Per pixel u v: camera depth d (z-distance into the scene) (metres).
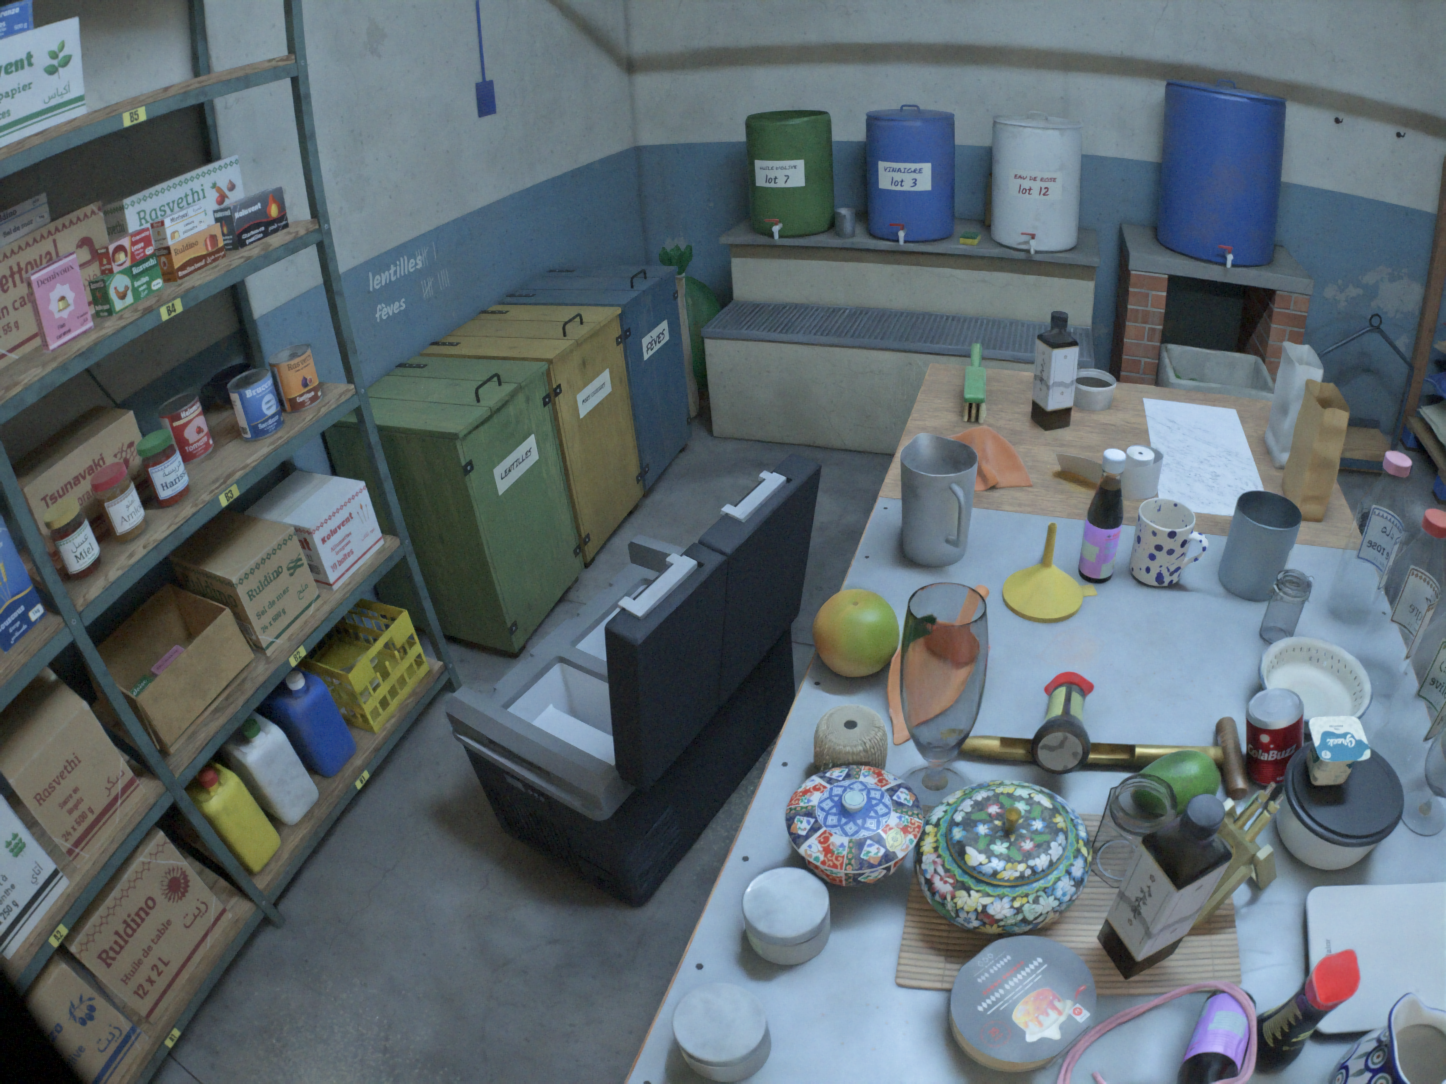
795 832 0.704
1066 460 1.338
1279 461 1.337
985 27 2.914
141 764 1.432
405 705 1.918
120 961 0.976
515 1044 1.264
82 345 0.963
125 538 1.126
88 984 0.891
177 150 1.400
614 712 1.300
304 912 1.467
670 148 3.533
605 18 3.109
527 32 2.631
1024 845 0.656
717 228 3.671
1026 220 2.828
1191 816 0.524
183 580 1.473
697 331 3.582
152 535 1.155
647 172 3.620
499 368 2.198
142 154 1.303
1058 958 0.601
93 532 1.142
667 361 2.983
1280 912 0.636
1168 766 0.748
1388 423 3.150
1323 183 2.778
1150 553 1.070
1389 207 2.710
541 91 2.800
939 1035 0.587
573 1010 1.344
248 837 1.393
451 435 1.879
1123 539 1.195
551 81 2.847
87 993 0.863
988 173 3.217
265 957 1.339
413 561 1.917
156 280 1.128
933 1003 0.616
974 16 2.903
